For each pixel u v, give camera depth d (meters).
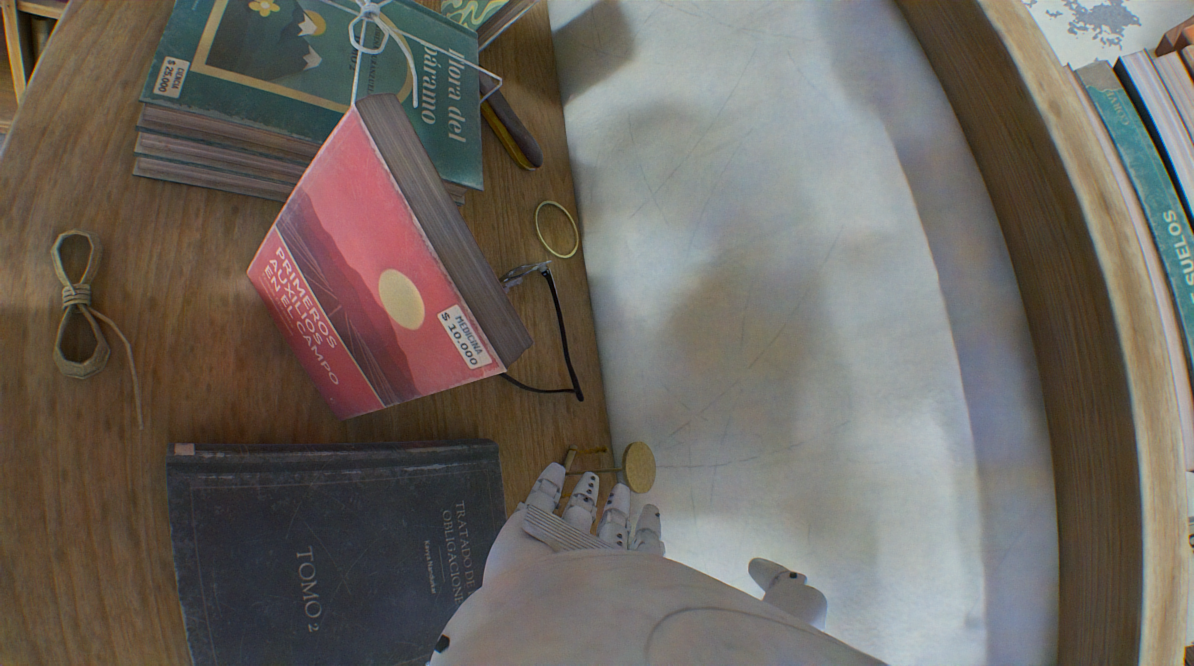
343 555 0.251
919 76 0.345
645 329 0.521
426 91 0.327
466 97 0.360
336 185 0.186
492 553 0.146
